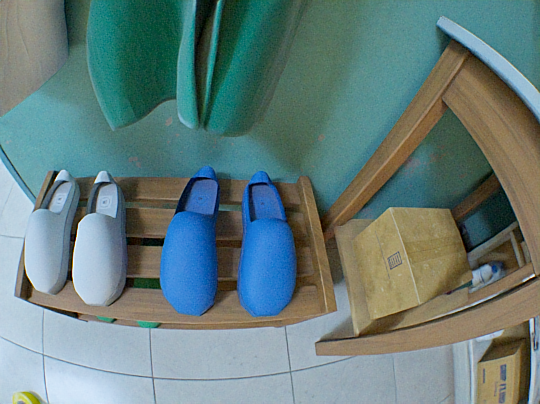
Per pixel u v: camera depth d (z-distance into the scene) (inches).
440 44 9.16
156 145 15.99
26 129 10.83
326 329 27.34
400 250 17.28
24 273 10.68
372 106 14.52
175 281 12.79
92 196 15.03
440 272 16.56
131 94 8.48
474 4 5.32
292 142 17.44
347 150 18.56
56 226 12.22
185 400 19.47
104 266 11.96
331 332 27.24
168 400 18.95
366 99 14.00
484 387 17.77
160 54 7.91
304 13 8.06
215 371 22.16
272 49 7.10
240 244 27.56
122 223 14.99
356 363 25.46
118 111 8.84
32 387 12.66
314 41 10.38
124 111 8.98
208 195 17.59
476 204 24.96
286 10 5.85
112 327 21.52
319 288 16.46
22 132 10.85
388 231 18.82
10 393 9.80
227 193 19.22
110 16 4.84
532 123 4.66
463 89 8.67
